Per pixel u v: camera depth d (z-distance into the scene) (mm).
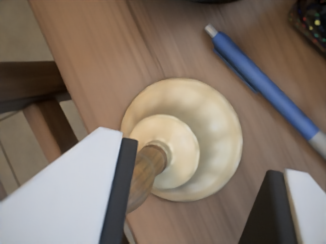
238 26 358
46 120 502
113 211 54
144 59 375
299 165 358
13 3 1220
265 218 62
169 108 338
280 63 354
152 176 257
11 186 1268
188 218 379
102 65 383
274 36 353
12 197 51
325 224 58
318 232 57
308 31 307
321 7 287
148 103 360
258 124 361
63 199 53
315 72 349
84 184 55
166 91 361
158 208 384
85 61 386
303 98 353
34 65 509
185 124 320
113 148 62
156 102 355
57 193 53
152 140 314
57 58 391
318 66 349
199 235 379
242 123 364
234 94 363
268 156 362
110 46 380
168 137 316
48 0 388
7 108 473
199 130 330
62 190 54
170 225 383
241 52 351
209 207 375
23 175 1258
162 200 382
